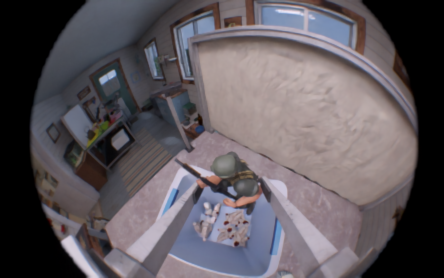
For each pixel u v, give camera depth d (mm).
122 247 240
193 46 441
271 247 154
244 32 271
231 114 677
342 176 351
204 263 146
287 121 461
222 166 73
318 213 385
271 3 377
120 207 1056
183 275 219
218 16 661
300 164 550
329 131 328
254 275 104
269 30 225
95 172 1086
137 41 1715
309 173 538
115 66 1705
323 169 438
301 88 325
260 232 265
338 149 328
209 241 355
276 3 355
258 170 649
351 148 271
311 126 385
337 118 275
